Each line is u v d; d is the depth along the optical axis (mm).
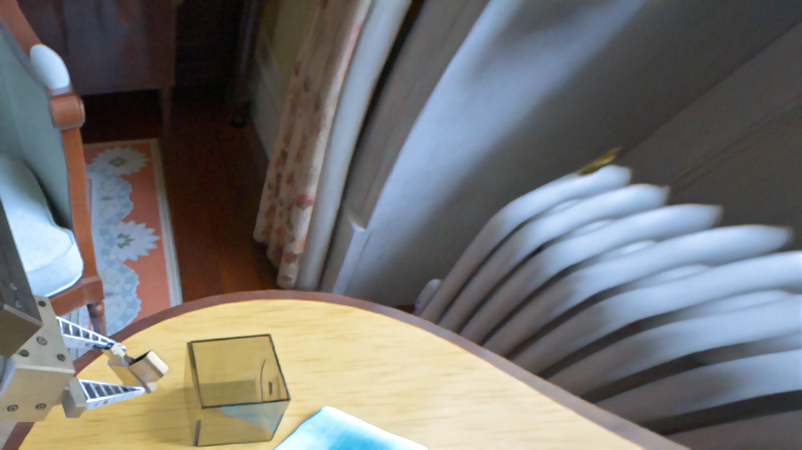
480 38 810
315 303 533
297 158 1123
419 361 483
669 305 652
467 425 440
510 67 851
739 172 934
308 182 1080
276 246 1360
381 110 963
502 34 815
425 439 433
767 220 908
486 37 811
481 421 442
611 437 430
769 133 926
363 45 872
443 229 1094
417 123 882
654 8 860
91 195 1680
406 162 941
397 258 1166
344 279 1223
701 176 957
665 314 665
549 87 891
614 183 775
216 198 1643
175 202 1641
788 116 918
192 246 1505
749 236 670
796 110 916
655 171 988
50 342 306
